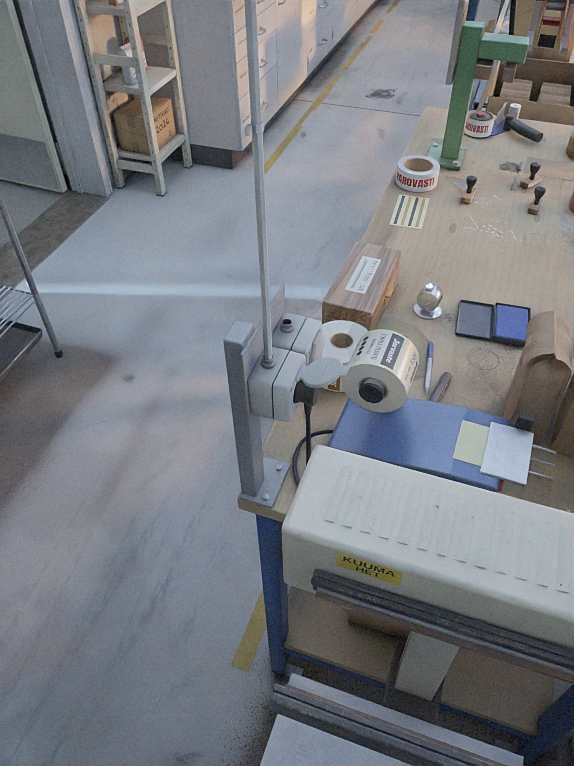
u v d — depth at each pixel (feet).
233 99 10.482
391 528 2.121
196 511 6.396
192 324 8.445
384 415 3.225
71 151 10.390
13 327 7.801
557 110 6.296
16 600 5.753
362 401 2.997
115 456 6.907
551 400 3.133
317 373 2.486
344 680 5.215
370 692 5.144
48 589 5.825
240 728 4.971
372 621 4.687
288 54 12.137
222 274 9.222
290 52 12.214
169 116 10.680
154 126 10.041
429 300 4.099
